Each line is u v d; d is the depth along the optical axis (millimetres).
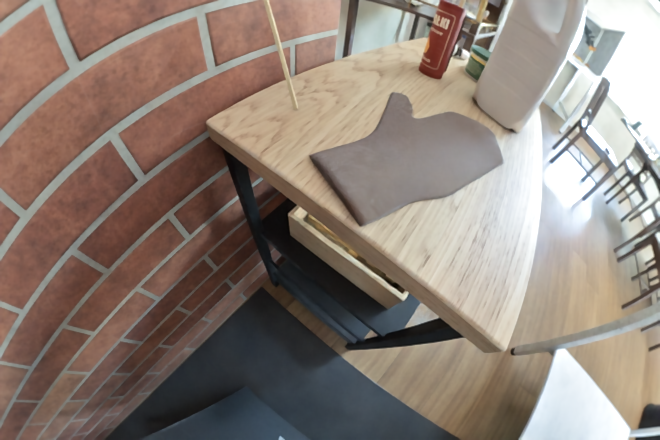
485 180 208
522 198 203
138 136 191
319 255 434
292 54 277
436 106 269
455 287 153
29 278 134
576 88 1560
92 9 72
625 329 222
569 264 877
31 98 74
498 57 211
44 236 141
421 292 163
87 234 194
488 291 152
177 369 618
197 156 276
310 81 274
